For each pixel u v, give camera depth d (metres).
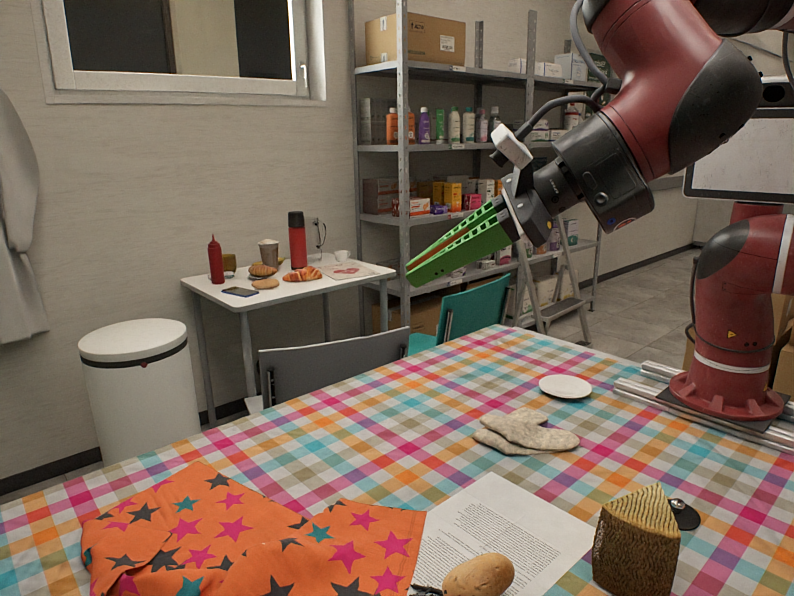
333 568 0.683
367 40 2.625
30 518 0.789
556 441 0.953
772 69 7.088
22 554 0.716
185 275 2.343
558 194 0.502
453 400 1.146
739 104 0.435
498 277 3.243
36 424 2.061
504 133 0.483
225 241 2.434
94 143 1.994
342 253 2.531
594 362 1.323
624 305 4.231
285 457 0.948
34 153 1.806
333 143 2.704
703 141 0.450
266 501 0.828
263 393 1.385
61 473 2.153
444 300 1.759
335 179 2.759
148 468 0.917
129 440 1.717
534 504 0.812
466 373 1.276
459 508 0.808
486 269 3.154
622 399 1.133
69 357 2.094
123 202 2.109
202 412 2.527
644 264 5.485
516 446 0.944
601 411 1.086
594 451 0.947
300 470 0.910
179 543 0.739
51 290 2.002
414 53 2.485
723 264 0.899
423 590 0.649
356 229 2.907
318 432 1.029
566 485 0.856
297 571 0.667
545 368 1.295
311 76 2.669
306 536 0.733
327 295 2.777
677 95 0.443
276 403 1.389
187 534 0.756
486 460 0.929
